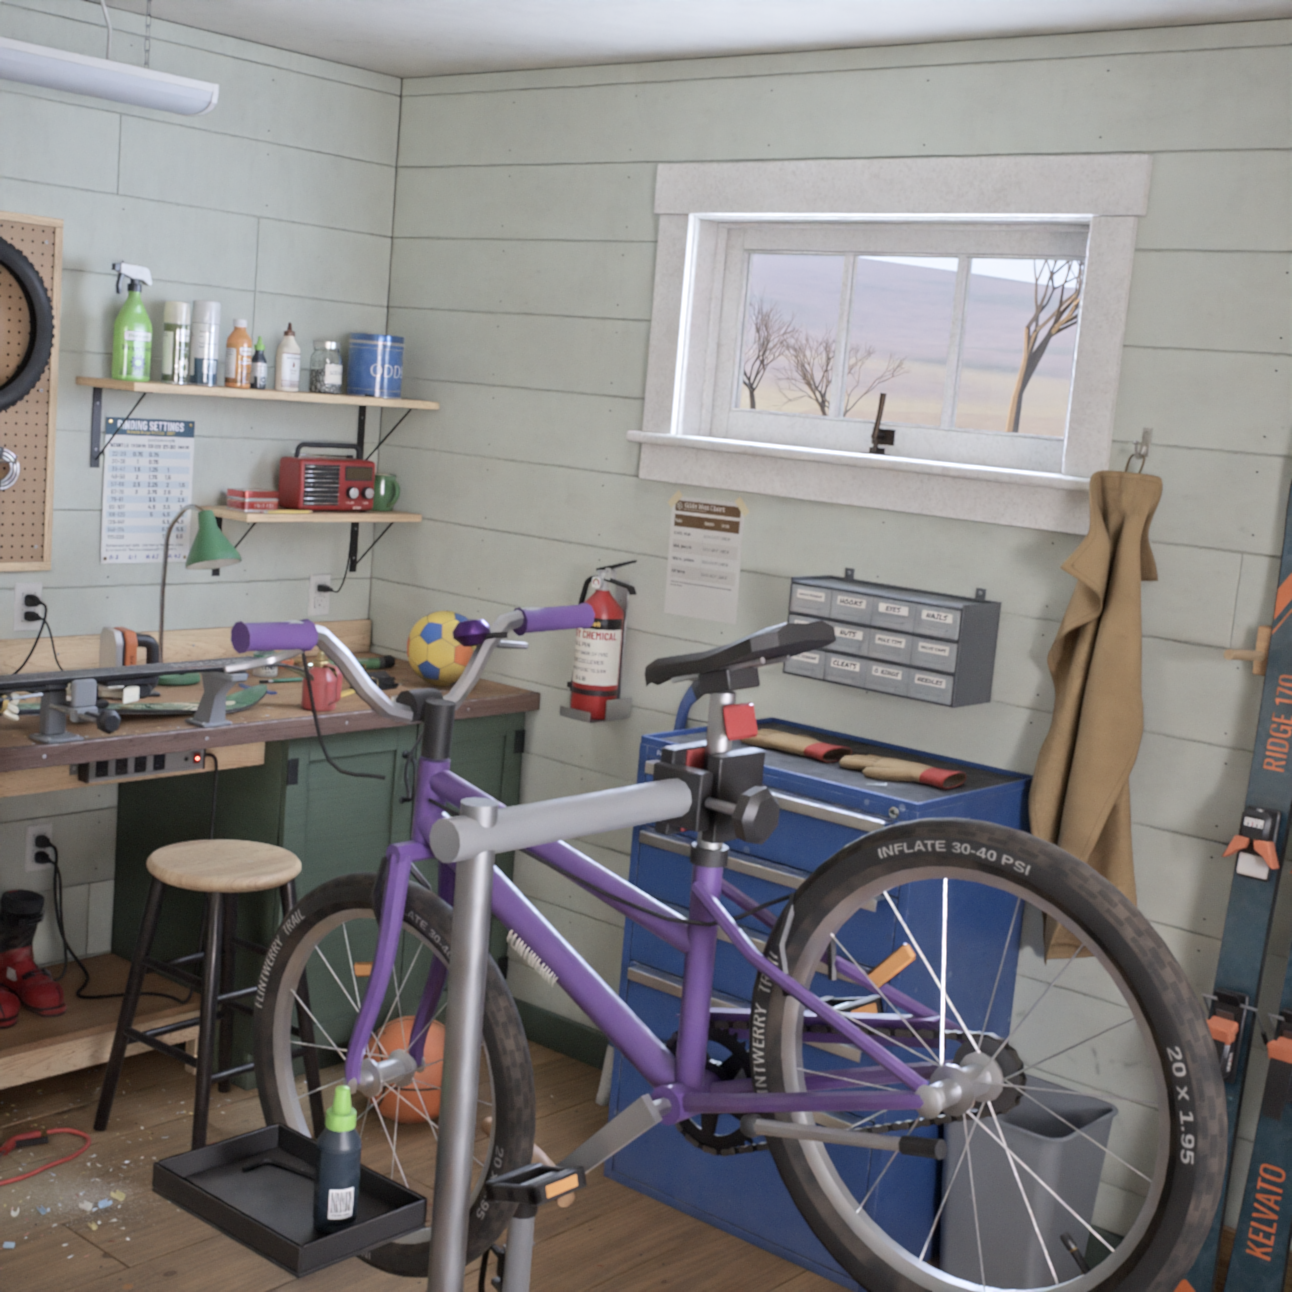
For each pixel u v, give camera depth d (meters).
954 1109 1.677
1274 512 3.332
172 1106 4.064
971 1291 1.702
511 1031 2.086
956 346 3.875
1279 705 3.278
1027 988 3.719
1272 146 3.297
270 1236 1.589
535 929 2.044
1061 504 3.593
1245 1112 3.430
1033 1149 3.404
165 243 4.324
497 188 4.583
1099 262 3.510
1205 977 3.467
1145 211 3.454
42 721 3.566
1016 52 3.621
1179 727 3.474
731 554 4.158
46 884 4.350
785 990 1.769
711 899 1.858
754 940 3.544
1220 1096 1.535
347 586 4.920
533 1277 3.430
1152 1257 1.561
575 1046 4.545
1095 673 3.459
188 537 4.498
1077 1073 3.655
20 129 4.001
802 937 1.795
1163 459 3.466
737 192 4.063
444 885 2.206
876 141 3.845
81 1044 3.996
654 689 4.333
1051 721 3.651
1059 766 3.541
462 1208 1.658
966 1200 3.515
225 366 4.362
